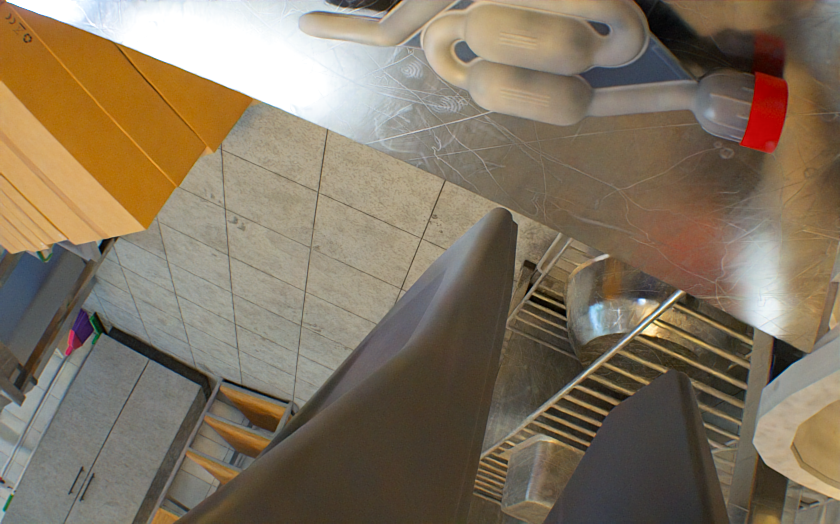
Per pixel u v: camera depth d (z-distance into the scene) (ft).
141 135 3.823
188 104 4.101
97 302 11.221
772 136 0.566
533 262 5.607
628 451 0.261
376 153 5.191
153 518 10.216
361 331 7.893
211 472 11.424
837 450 0.534
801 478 0.528
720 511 0.215
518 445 3.482
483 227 0.227
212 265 7.962
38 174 3.819
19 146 3.619
